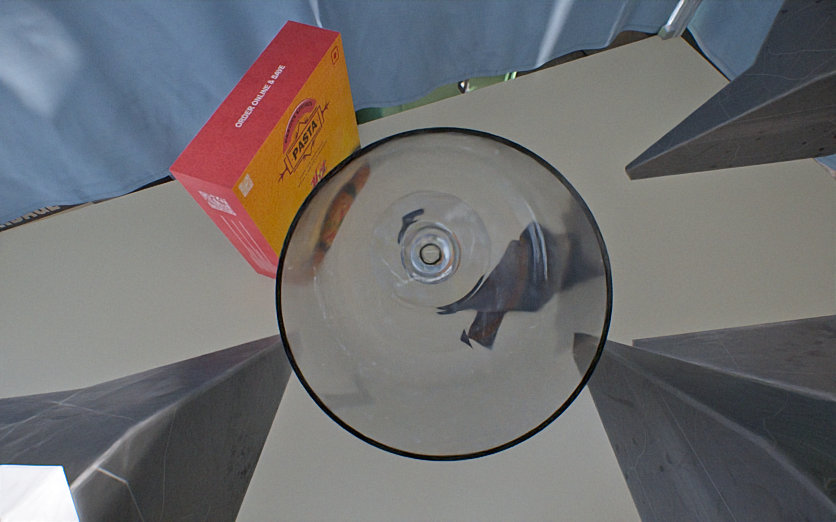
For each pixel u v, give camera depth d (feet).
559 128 2.121
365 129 2.122
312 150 1.463
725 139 0.420
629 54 2.377
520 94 2.233
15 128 1.531
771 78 0.380
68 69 1.444
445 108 2.188
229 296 1.707
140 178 1.928
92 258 1.789
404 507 1.366
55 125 1.561
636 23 2.436
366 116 3.718
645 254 1.790
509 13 1.982
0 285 1.733
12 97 1.428
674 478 0.189
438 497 1.379
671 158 0.456
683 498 0.182
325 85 1.408
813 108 0.371
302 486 1.394
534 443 1.452
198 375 0.208
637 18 2.409
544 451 1.441
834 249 1.798
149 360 1.588
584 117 2.156
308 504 1.371
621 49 2.397
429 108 2.188
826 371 0.274
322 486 1.394
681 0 2.304
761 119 0.391
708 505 0.165
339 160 1.714
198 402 0.187
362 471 1.414
